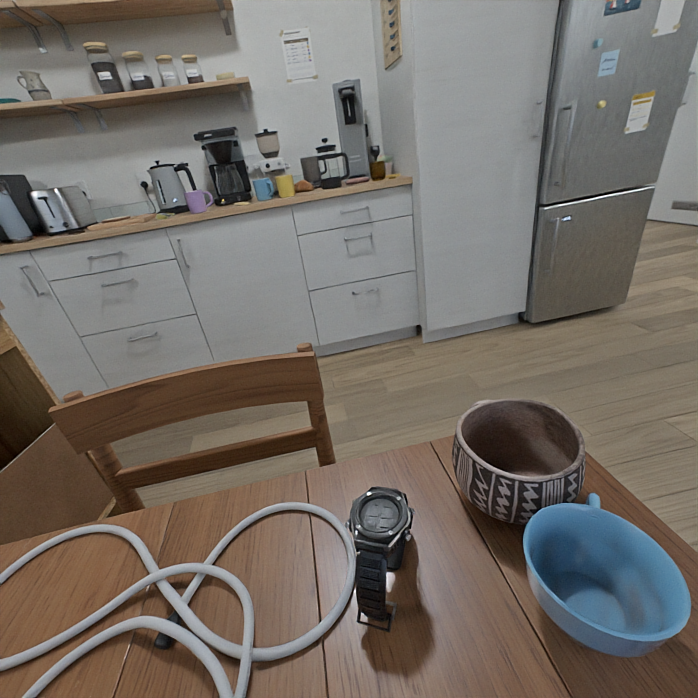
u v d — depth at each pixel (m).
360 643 0.269
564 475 0.283
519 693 0.235
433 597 0.288
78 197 1.786
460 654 0.255
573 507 0.274
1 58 1.712
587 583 0.277
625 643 0.207
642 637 0.203
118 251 1.701
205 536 0.366
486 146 1.675
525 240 1.921
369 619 0.281
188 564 0.325
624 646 0.210
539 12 1.485
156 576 0.320
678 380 1.575
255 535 0.359
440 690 0.241
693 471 1.190
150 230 1.685
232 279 1.854
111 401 0.533
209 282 1.840
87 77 1.781
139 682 0.270
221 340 1.991
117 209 2.035
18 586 0.351
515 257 1.956
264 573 0.324
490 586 0.289
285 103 1.959
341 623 0.281
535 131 1.683
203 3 1.657
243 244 1.786
